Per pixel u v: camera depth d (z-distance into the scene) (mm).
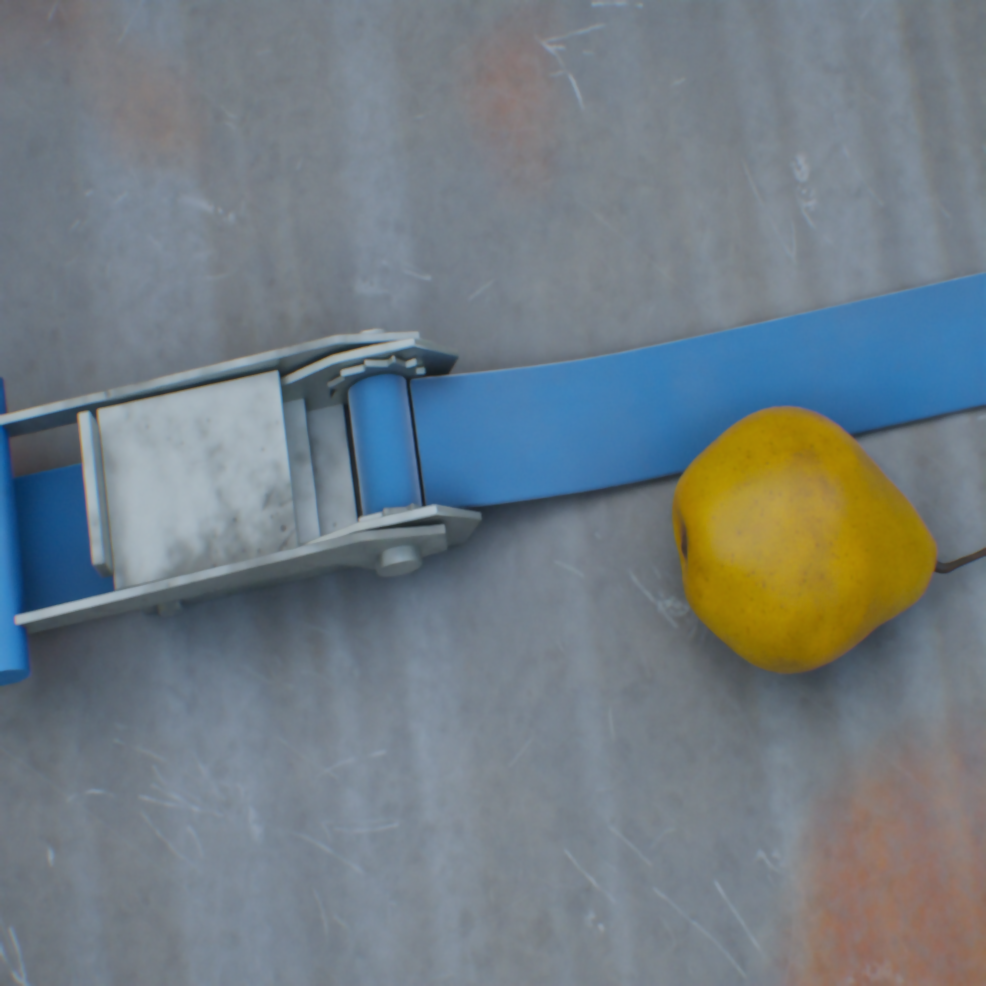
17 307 681
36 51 698
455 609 661
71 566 653
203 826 647
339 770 651
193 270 683
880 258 684
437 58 698
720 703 655
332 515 664
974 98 695
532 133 693
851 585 607
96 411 644
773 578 604
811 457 611
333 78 696
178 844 646
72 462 670
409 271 683
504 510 667
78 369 676
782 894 643
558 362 677
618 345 678
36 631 635
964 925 642
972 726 654
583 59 698
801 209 687
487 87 696
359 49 698
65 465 670
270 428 638
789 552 602
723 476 614
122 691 656
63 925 642
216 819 648
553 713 654
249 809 648
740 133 693
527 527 666
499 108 694
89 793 649
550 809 648
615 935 641
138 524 632
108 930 641
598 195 688
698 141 692
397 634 659
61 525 655
